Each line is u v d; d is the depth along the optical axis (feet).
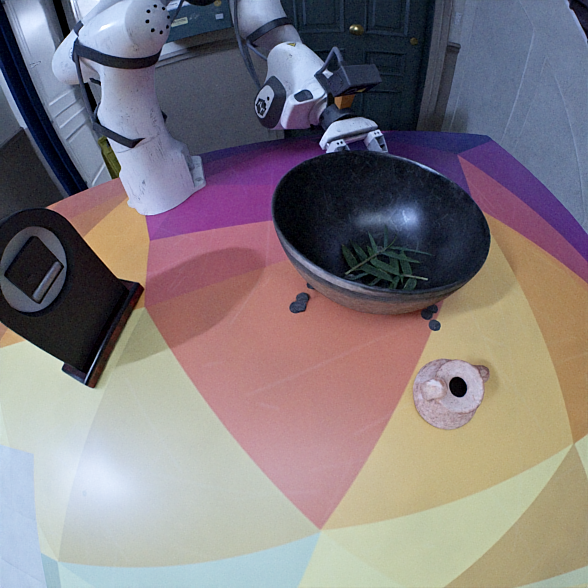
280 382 0.938
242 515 0.679
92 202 1.773
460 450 0.746
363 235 1.295
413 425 0.817
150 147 1.253
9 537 0.417
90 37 0.614
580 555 0.344
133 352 1.023
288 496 0.715
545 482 0.603
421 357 0.955
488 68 2.834
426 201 1.147
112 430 0.830
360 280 1.141
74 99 4.737
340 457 0.779
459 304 1.071
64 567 0.435
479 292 1.098
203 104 3.919
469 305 1.064
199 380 0.951
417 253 1.181
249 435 0.834
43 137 3.444
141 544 0.586
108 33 0.615
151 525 0.635
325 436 0.822
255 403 0.897
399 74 3.943
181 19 2.284
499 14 1.954
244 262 1.266
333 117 1.234
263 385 0.934
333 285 0.776
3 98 2.155
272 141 2.006
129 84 0.911
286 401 0.898
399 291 0.693
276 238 1.344
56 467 0.708
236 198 1.568
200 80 3.540
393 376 0.923
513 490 0.623
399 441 0.792
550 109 2.090
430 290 0.688
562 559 0.373
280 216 1.014
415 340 0.996
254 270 1.235
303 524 0.660
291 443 0.815
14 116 2.621
